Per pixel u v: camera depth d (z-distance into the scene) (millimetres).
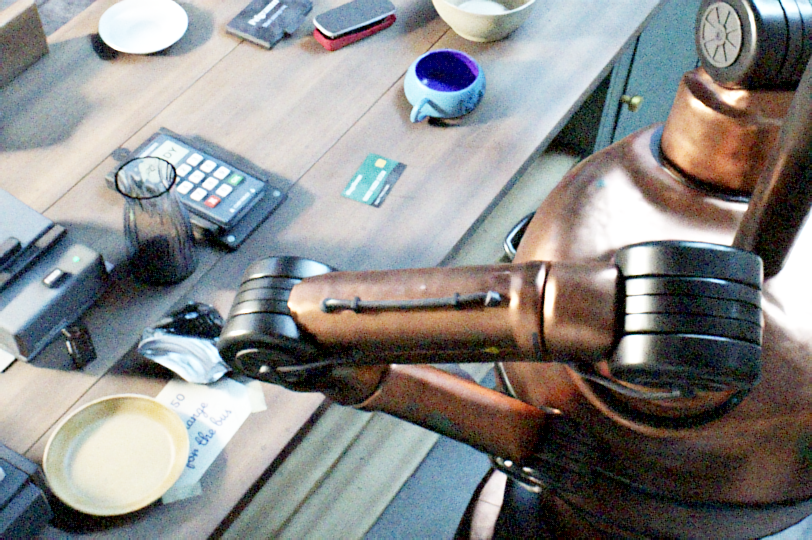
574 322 977
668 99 2712
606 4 2042
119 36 1907
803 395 1131
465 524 1847
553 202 1267
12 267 1514
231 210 1662
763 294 1177
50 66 1867
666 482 1209
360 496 2240
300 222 1704
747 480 1181
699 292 961
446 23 1986
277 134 1807
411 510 2336
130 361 1543
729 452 1149
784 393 1132
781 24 1178
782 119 1219
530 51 1957
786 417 1126
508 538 1692
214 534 1413
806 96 1011
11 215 1553
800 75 1208
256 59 1905
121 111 1817
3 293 1505
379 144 1807
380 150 1800
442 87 1884
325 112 1842
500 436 1167
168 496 1429
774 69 1189
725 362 944
